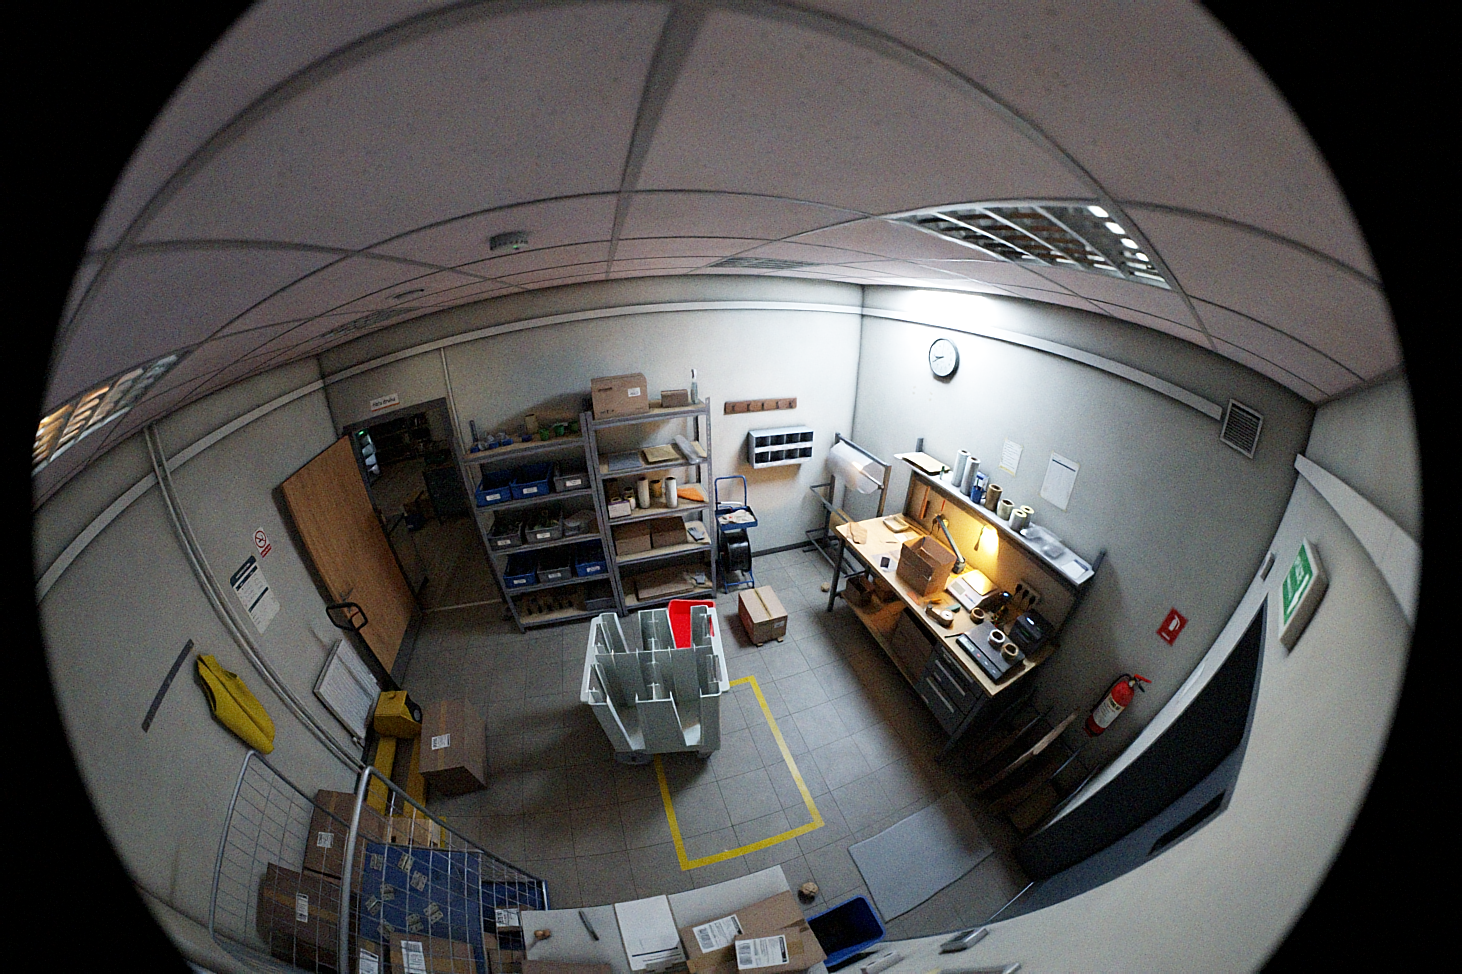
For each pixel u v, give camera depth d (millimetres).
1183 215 158
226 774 543
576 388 2929
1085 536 1659
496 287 1815
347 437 2324
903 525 3126
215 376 622
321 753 1411
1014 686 2072
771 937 744
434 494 4769
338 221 284
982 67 132
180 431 609
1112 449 1414
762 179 559
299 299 514
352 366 2119
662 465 2948
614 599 3436
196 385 520
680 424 3358
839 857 1706
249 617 1123
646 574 3822
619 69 195
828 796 2070
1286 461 425
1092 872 733
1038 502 1974
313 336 1119
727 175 539
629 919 975
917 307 2627
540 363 2737
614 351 2884
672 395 2835
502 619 3429
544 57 151
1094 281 728
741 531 3793
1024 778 1791
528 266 1339
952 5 74
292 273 350
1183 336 797
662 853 1766
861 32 133
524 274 1554
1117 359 1258
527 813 1883
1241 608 640
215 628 815
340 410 2223
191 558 688
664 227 976
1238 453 688
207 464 854
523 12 89
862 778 2154
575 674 2936
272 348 854
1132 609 1352
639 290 2704
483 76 148
